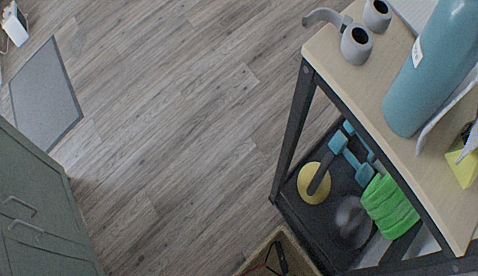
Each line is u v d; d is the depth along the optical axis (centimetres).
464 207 32.0
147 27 157.2
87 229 115.8
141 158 127.6
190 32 153.8
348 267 97.0
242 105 135.6
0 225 52.2
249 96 137.2
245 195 119.9
